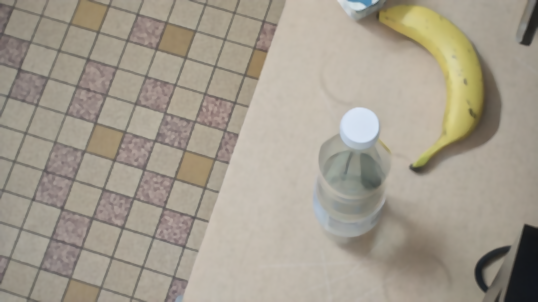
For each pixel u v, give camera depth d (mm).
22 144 2344
